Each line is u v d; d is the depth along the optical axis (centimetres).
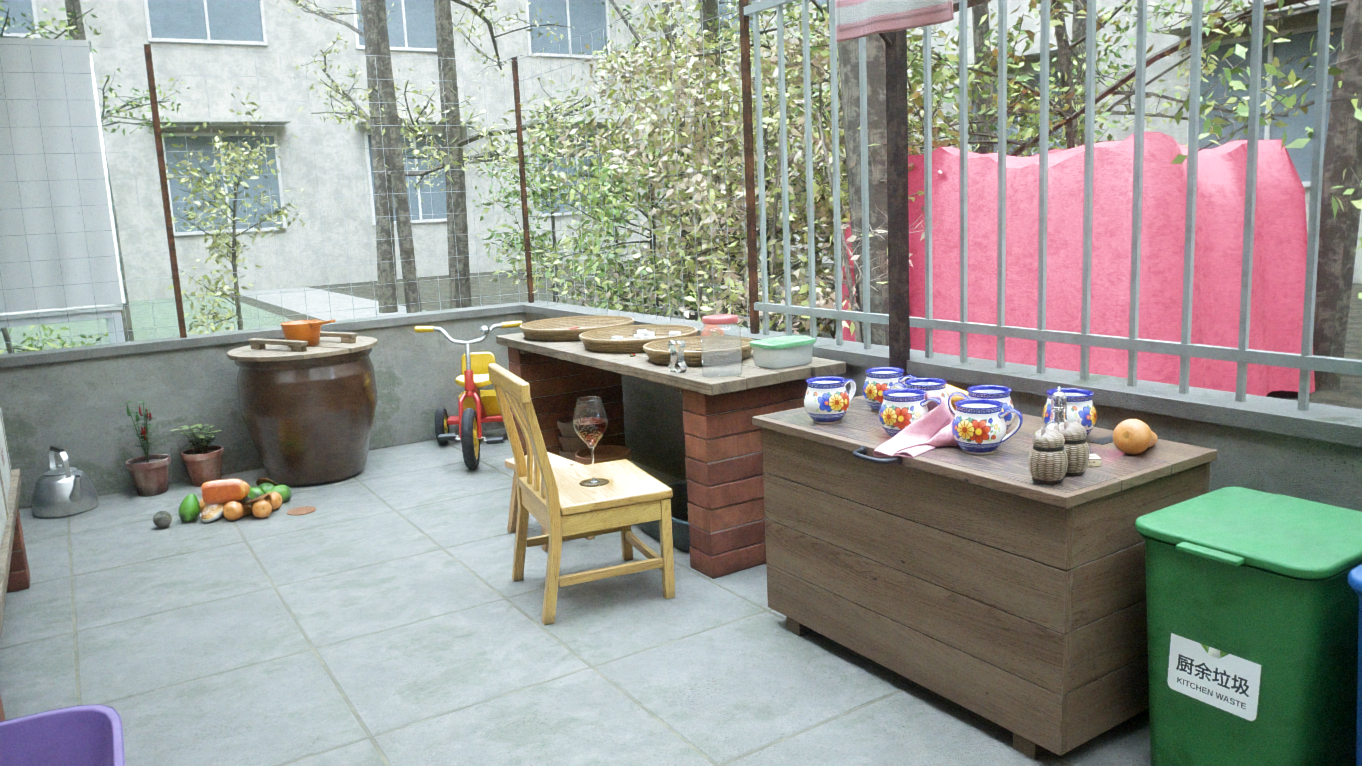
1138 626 178.7
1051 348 431.5
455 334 456.8
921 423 198.3
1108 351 411.4
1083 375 224.0
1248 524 159.6
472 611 255.8
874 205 491.3
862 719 193.6
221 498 342.3
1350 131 449.1
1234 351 193.5
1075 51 829.8
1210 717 158.4
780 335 321.8
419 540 314.2
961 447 190.2
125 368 384.5
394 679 219.6
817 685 208.3
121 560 306.9
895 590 200.5
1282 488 184.0
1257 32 181.9
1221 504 170.3
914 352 274.3
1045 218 227.8
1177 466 177.1
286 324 392.8
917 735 186.8
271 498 351.3
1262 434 185.9
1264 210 446.6
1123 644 176.7
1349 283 463.8
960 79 242.4
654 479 262.8
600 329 344.8
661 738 190.2
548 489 240.4
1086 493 162.8
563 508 242.6
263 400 370.1
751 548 276.5
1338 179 455.2
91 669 230.3
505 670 221.7
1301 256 454.3
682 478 370.5
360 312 1110.3
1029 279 438.1
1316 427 176.0
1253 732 152.4
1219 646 155.0
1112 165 409.3
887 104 251.6
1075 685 170.0
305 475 380.7
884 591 203.4
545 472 239.5
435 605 260.8
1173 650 161.9
